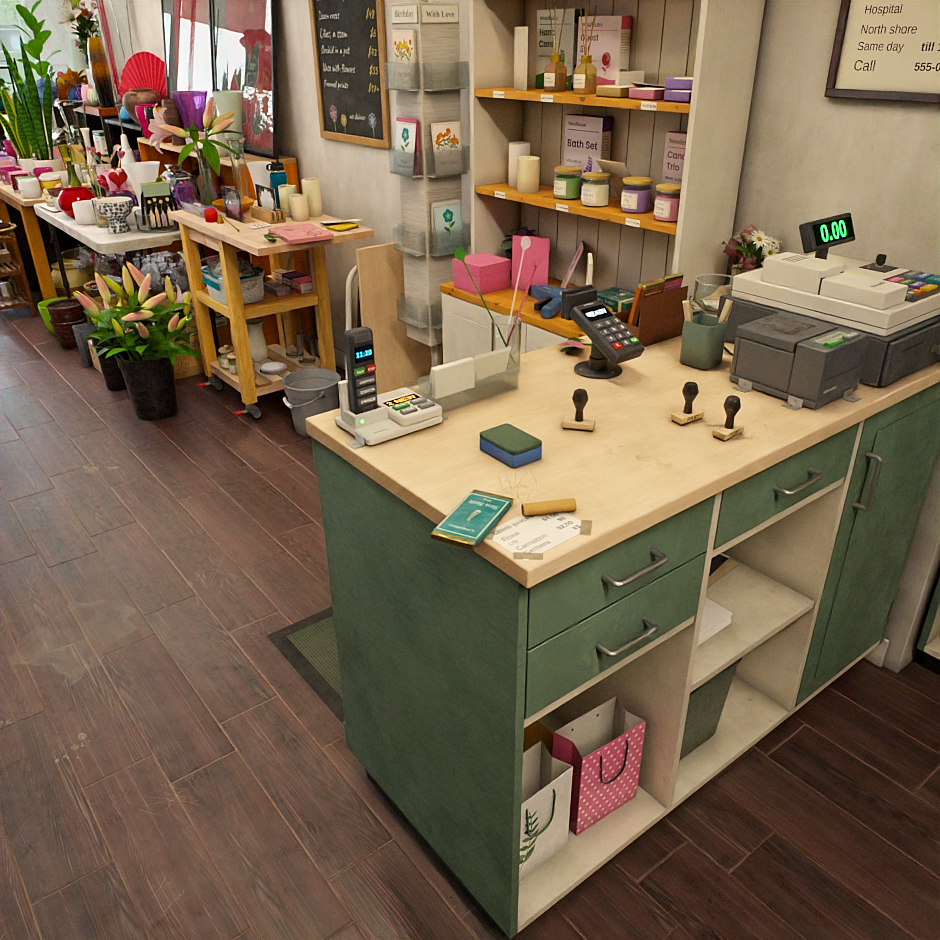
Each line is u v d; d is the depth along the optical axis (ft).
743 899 5.408
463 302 8.723
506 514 3.941
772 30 6.414
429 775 5.118
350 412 4.674
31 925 5.296
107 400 12.844
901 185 6.007
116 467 10.862
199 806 6.097
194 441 11.530
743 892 5.451
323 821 5.972
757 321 5.270
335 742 6.632
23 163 16.651
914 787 6.188
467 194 9.971
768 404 5.056
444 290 8.926
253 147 13.399
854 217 6.349
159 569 8.792
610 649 4.349
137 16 16.491
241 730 6.757
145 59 15.978
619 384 5.362
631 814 5.600
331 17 11.073
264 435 11.679
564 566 3.687
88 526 9.570
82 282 16.053
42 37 20.411
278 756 6.511
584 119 7.851
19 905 5.419
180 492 10.257
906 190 5.990
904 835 5.823
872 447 5.490
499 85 8.397
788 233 6.821
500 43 8.219
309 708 6.969
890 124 5.941
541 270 8.543
